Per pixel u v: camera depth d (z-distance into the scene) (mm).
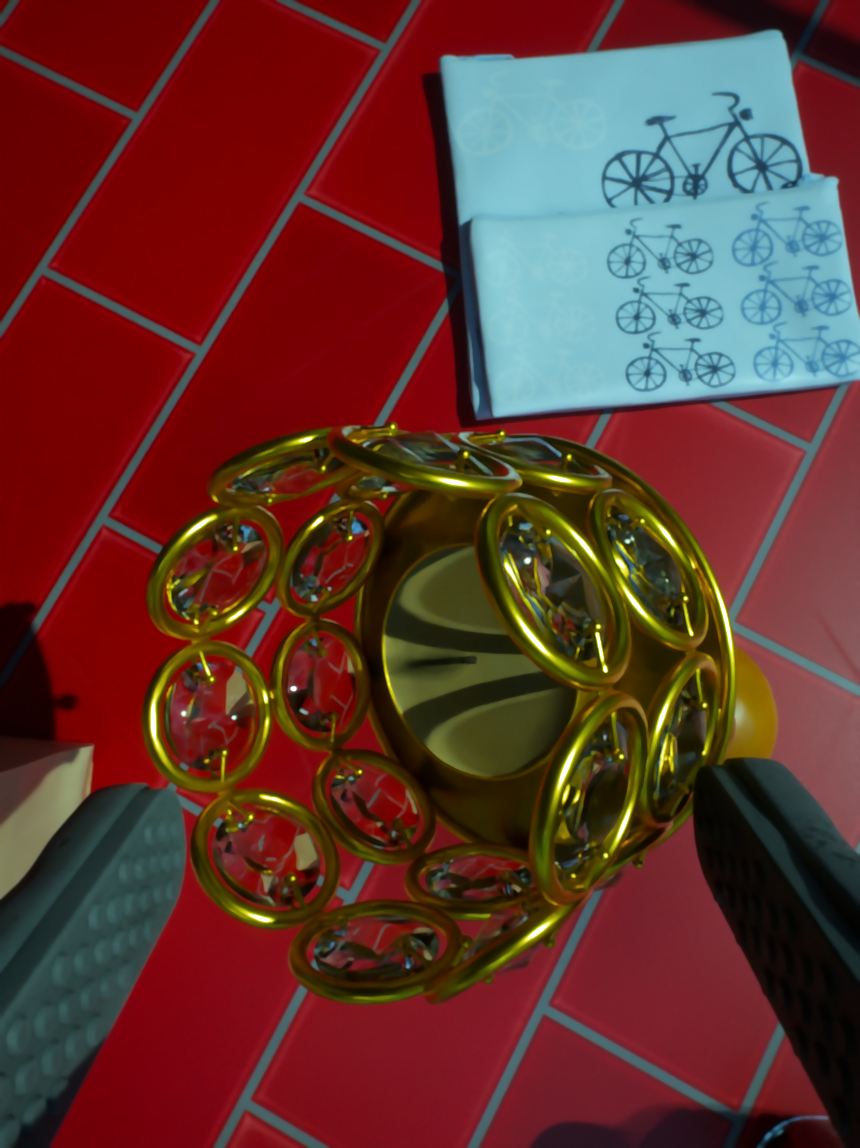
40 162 435
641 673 128
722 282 405
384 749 162
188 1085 365
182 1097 364
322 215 428
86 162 434
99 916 89
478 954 92
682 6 444
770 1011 366
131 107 439
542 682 124
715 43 426
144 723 125
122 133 437
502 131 421
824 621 392
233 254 425
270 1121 362
